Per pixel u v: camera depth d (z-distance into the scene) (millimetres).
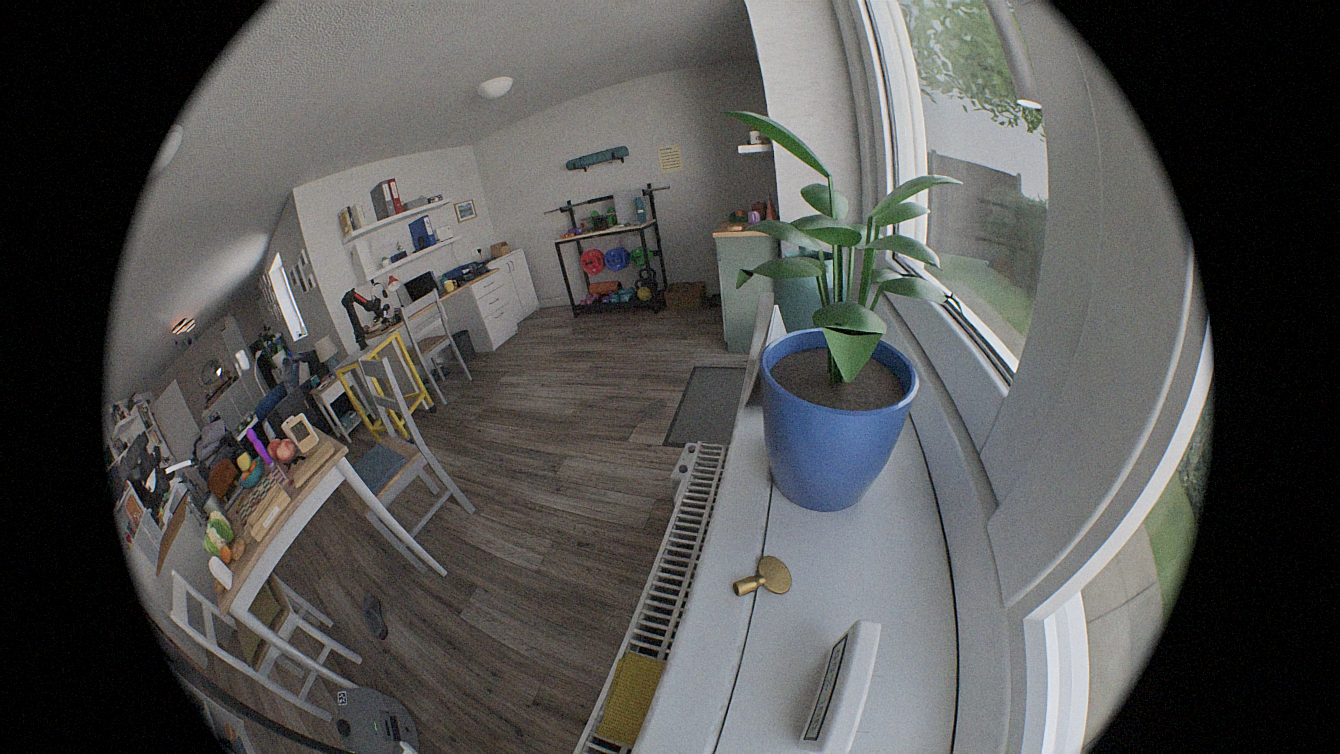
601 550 1254
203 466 1473
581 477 1603
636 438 1777
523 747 621
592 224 3073
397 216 2184
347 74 582
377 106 1065
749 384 428
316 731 378
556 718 717
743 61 1890
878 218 172
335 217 1758
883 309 434
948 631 143
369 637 887
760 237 1831
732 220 2193
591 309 3632
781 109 437
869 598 188
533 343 3129
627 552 1232
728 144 2425
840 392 222
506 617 1032
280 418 1822
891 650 151
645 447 1710
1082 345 68
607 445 1767
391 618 987
